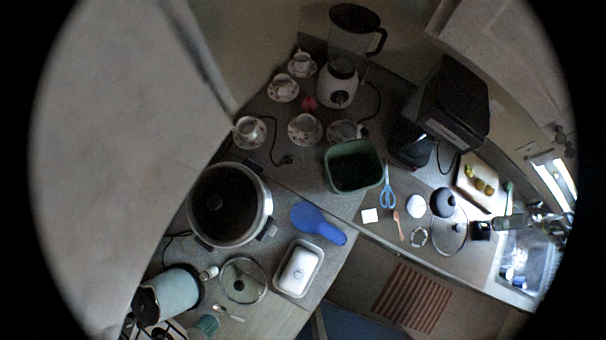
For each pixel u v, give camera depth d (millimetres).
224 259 544
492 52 186
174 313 355
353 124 631
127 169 89
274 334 463
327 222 578
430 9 272
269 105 724
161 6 65
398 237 571
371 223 587
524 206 578
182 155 125
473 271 513
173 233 561
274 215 594
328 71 597
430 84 443
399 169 648
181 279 442
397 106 738
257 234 469
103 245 78
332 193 613
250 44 536
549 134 179
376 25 384
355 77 598
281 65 800
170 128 103
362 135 689
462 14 176
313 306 502
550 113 156
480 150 661
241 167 474
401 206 605
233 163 478
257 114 711
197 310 478
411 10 422
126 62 56
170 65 80
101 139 65
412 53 553
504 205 597
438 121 393
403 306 1212
